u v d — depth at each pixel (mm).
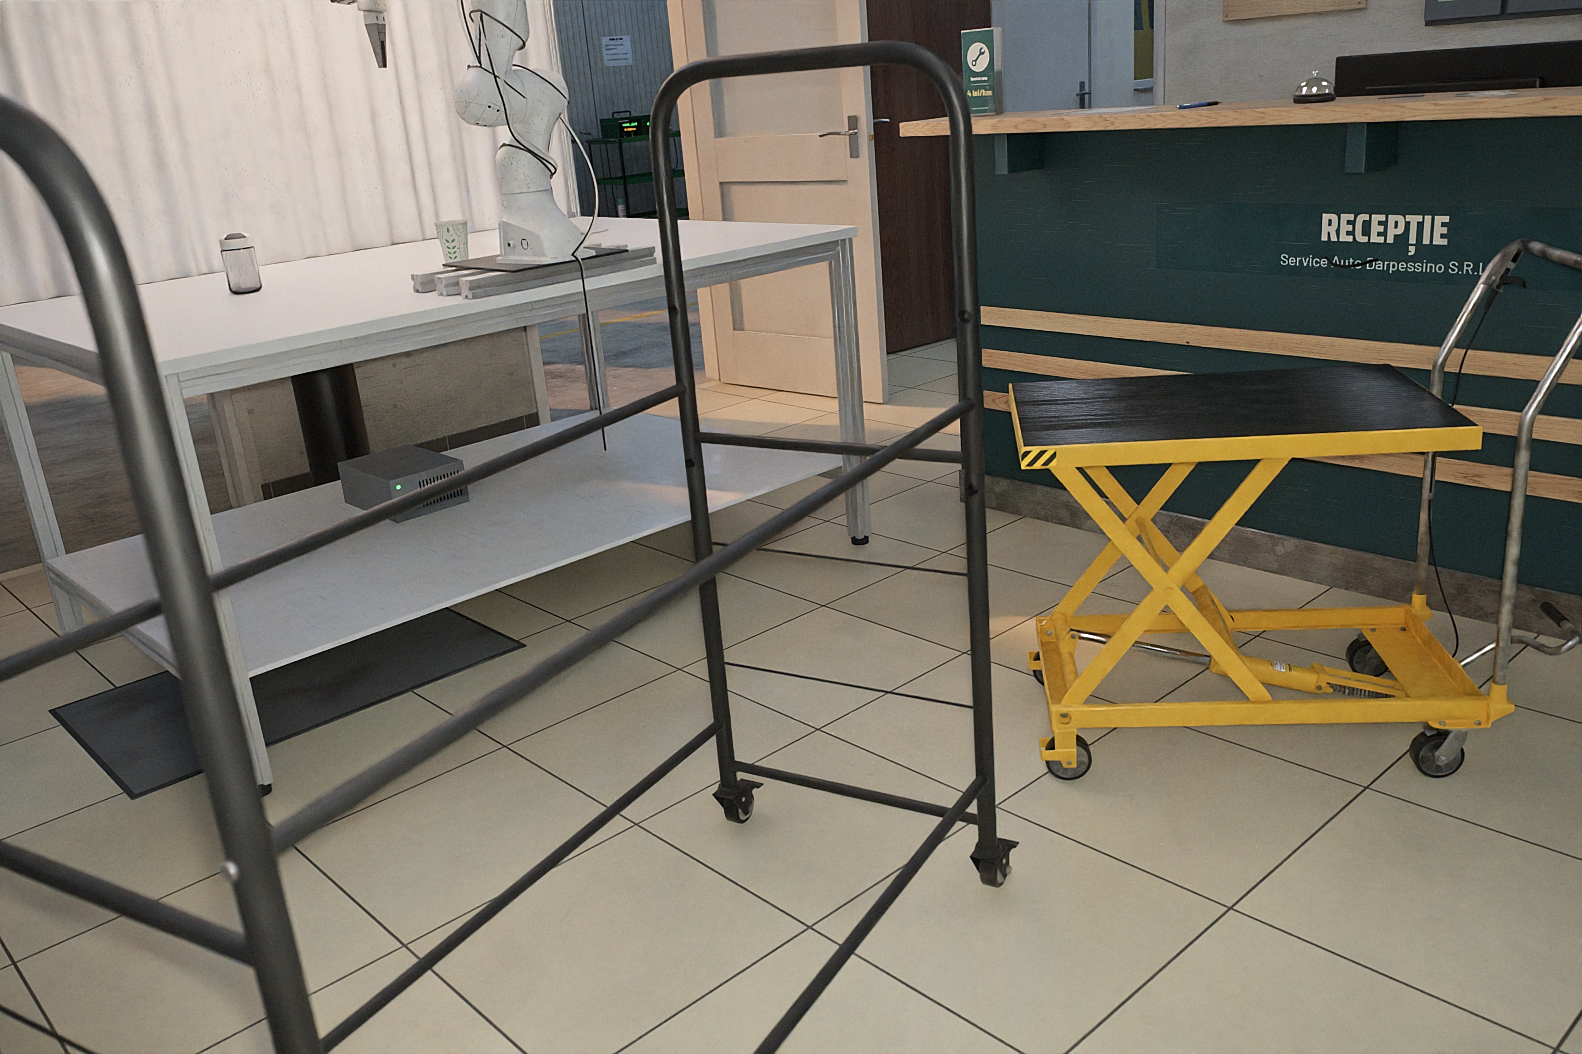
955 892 2060
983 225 3543
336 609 2788
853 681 2798
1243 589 3098
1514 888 1959
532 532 3175
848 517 3586
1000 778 2374
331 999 1933
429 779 2539
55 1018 1942
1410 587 2928
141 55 3278
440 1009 1892
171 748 2743
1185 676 2697
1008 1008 1799
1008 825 2227
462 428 4842
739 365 5529
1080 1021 1764
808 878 2127
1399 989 1773
